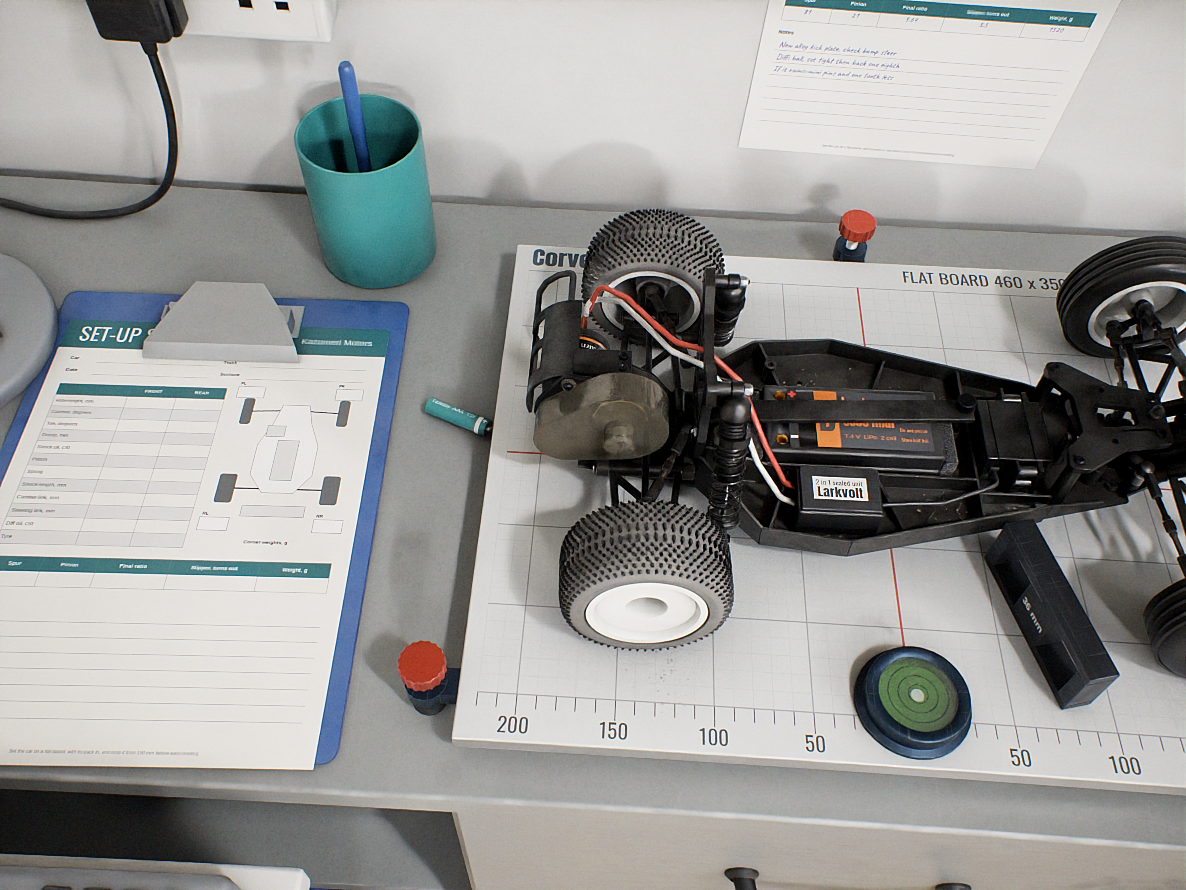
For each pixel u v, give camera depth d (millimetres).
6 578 596
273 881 509
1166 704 544
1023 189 773
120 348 695
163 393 674
